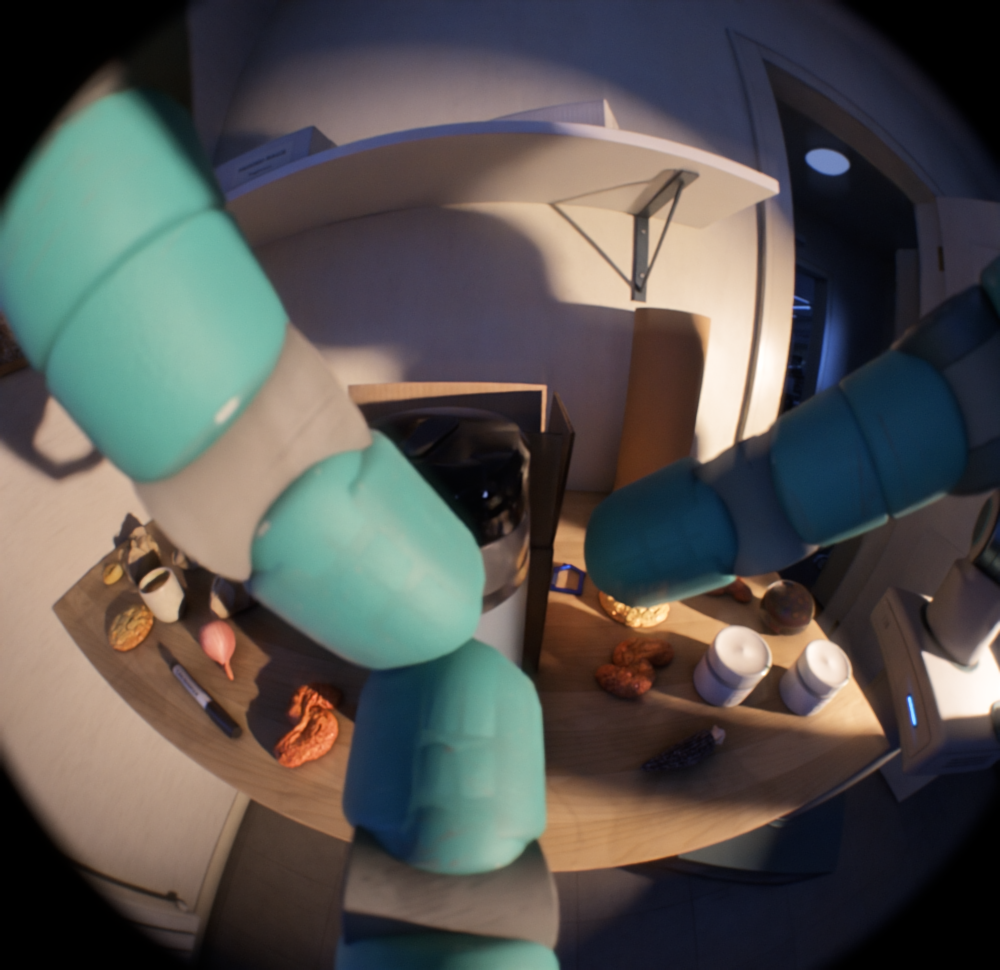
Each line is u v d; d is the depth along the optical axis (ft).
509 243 1.591
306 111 1.048
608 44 0.809
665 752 0.635
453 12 0.651
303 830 1.586
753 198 0.867
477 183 1.217
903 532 2.056
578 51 0.877
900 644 0.715
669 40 0.685
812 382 6.787
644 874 1.423
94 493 0.955
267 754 0.553
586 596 1.278
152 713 0.472
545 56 0.924
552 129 0.750
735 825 0.407
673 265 1.572
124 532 1.209
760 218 1.329
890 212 2.344
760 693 0.774
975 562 0.428
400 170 1.006
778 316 1.568
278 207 1.065
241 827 1.305
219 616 0.905
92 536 0.921
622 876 1.449
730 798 0.485
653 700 0.831
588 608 1.217
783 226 1.284
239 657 0.821
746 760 0.576
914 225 2.020
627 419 1.675
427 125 1.222
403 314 1.785
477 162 0.999
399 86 1.042
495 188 1.281
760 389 1.792
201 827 0.893
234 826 1.245
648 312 1.373
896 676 0.645
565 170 1.049
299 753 0.565
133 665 0.578
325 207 1.242
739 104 0.900
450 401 1.155
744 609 1.146
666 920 0.878
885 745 0.379
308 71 0.825
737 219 1.368
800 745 0.552
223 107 0.772
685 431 1.523
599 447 2.090
